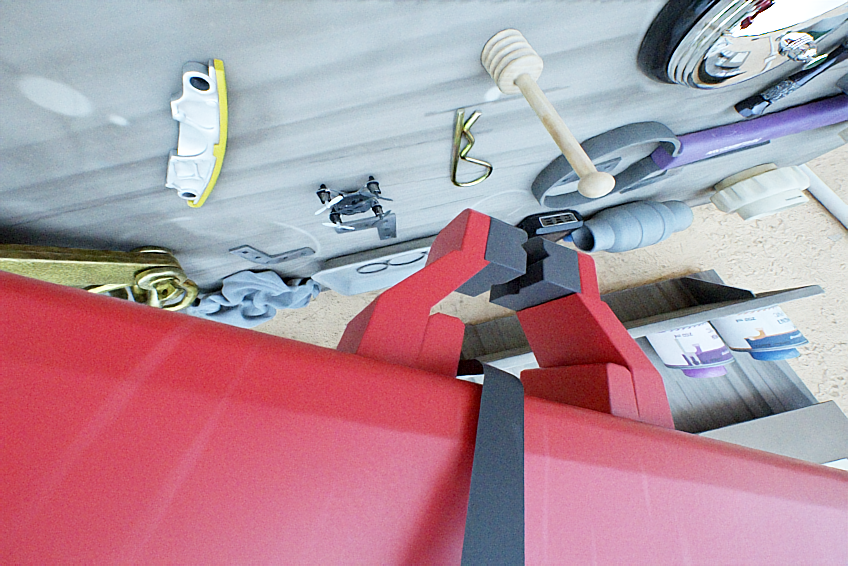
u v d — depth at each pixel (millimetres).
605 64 167
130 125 138
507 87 140
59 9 94
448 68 147
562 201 334
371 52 130
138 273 232
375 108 161
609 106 205
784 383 439
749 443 388
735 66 143
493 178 267
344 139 178
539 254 65
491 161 239
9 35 98
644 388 51
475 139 207
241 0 102
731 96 227
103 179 166
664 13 141
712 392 440
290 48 121
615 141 229
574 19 137
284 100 144
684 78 159
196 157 157
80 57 108
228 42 114
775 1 119
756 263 517
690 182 405
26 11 93
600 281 520
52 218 187
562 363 64
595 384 50
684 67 152
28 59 105
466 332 486
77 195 173
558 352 65
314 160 190
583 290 61
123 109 130
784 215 542
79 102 123
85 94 120
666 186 399
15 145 135
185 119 134
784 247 523
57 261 188
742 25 127
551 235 396
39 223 189
